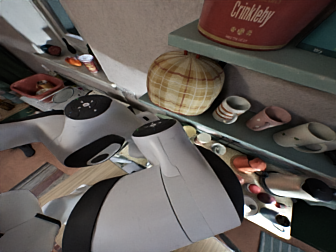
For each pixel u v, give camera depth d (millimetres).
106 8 355
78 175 626
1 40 980
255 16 137
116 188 111
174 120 156
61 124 200
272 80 329
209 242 522
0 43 1058
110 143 196
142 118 307
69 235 85
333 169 356
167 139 126
